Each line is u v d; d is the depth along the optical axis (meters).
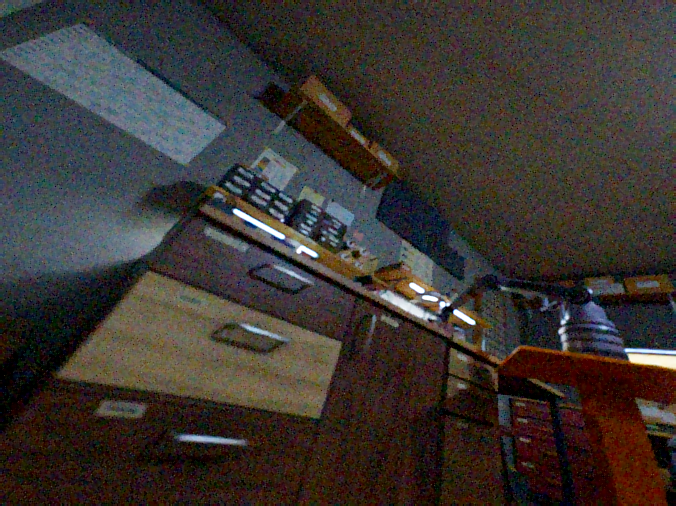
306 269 0.755
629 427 0.825
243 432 0.541
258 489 0.533
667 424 2.218
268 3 1.488
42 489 0.373
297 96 1.563
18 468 0.366
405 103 1.802
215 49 1.516
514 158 1.995
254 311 0.623
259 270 0.658
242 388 0.561
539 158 1.954
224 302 0.585
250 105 1.566
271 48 1.676
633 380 0.873
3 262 0.811
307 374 0.664
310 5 1.456
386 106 1.847
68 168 0.963
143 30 1.282
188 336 0.525
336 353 0.736
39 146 0.933
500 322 2.849
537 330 3.197
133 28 1.254
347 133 1.716
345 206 1.859
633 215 2.238
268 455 0.559
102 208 0.992
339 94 1.840
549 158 1.939
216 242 0.609
